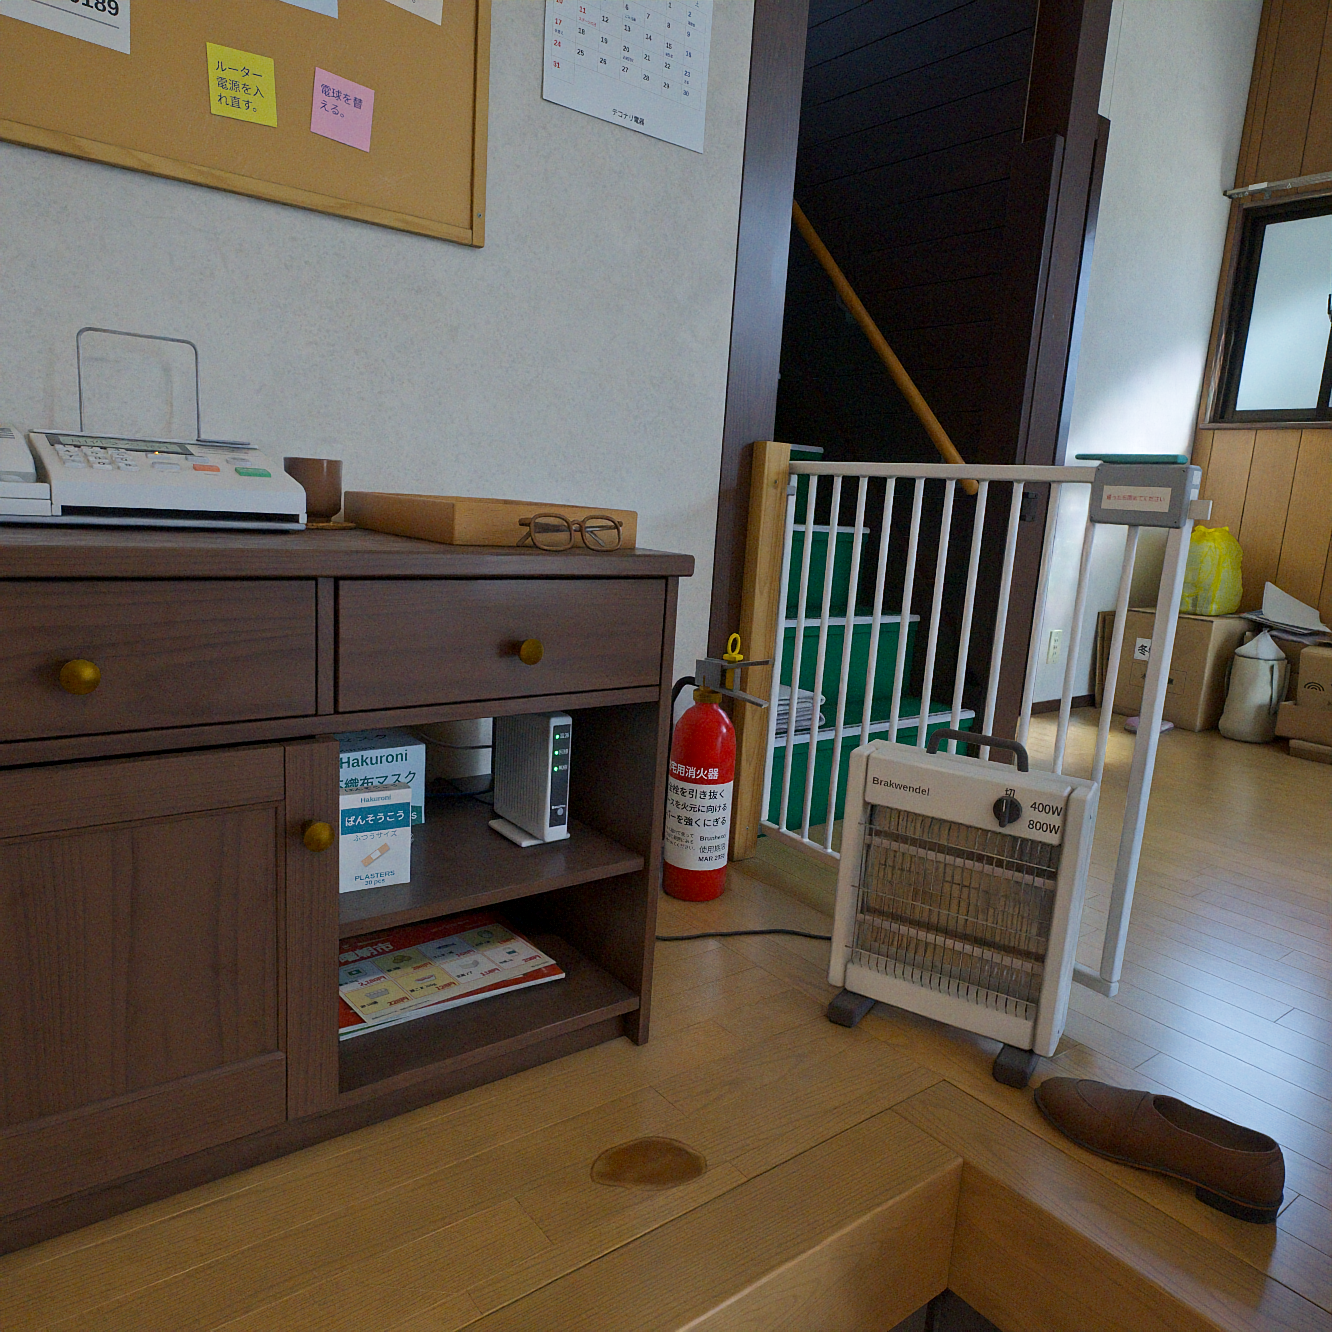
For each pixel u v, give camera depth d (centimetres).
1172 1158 102.8
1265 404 367.2
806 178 275.4
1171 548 123.6
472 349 140.1
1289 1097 121.2
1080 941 162.1
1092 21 213.7
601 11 142.4
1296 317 357.4
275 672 87.0
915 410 238.2
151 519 95.0
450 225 133.3
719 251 163.5
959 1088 118.7
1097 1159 107.1
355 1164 98.9
